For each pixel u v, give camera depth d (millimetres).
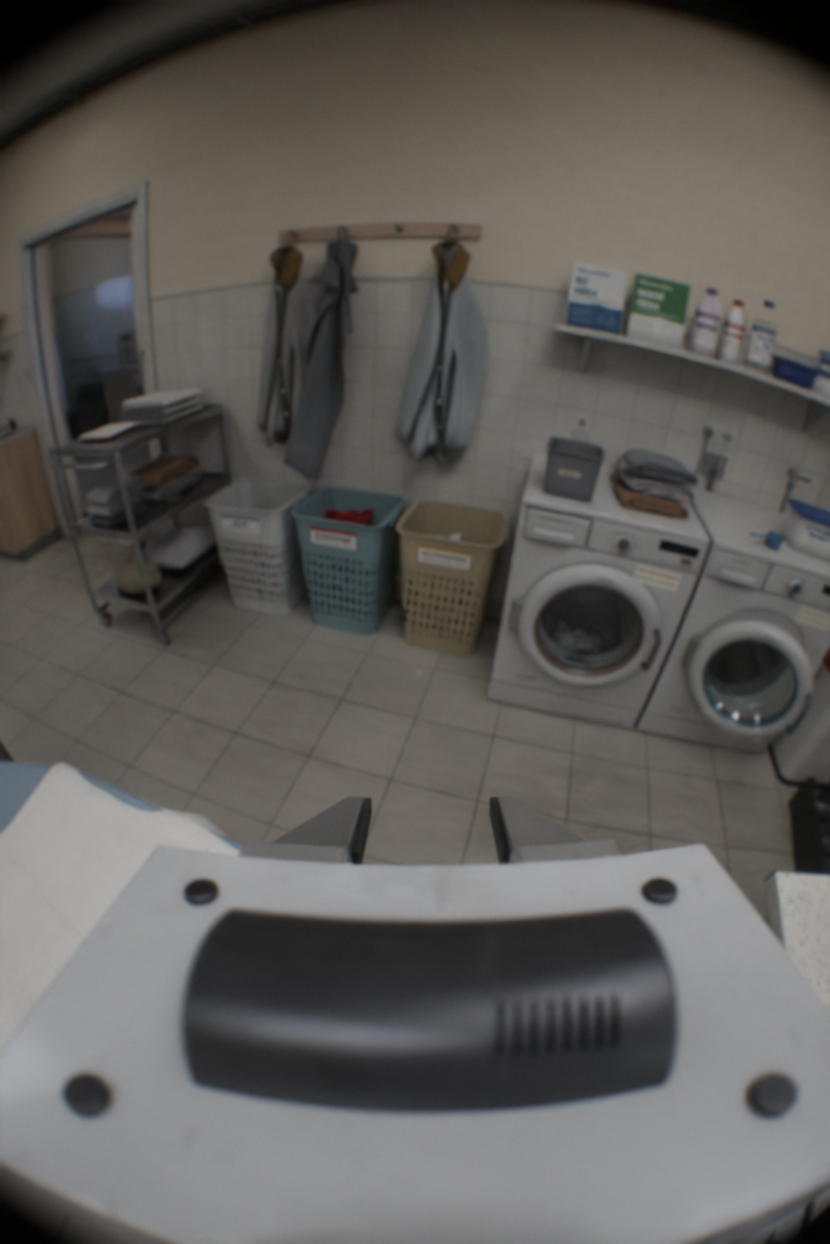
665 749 1777
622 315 1380
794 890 453
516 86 1027
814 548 1330
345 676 2030
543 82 992
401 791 1598
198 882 75
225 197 1497
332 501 2237
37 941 346
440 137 1225
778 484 1647
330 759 1686
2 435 2263
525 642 1687
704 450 1663
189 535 2335
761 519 1557
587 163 1170
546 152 1181
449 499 2129
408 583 2005
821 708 1444
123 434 1766
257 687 1944
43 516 2750
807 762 1523
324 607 2216
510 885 79
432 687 2007
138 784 1511
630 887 75
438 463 2045
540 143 1163
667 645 1586
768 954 53
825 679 1451
